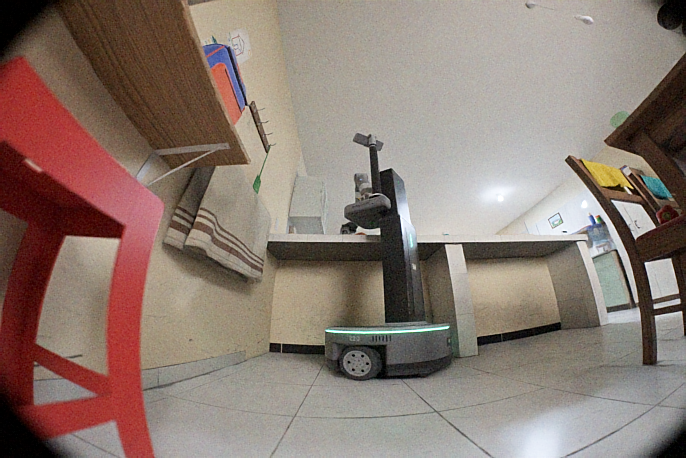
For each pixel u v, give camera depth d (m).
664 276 1.319
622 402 0.214
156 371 0.459
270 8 1.023
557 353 0.799
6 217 0.161
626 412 0.177
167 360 0.527
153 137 0.483
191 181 0.692
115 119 0.370
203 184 0.758
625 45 0.955
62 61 0.179
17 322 0.146
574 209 3.031
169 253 0.631
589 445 0.140
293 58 1.590
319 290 1.774
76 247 0.310
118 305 0.175
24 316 0.162
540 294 1.784
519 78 1.654
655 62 0.956
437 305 1.603
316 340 1.569
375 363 0.788
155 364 0.472
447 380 0.711
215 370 0.766
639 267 0.441
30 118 0.076
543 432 0.225
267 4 0.960
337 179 3.344
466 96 1.950
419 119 2.285
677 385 0.162
